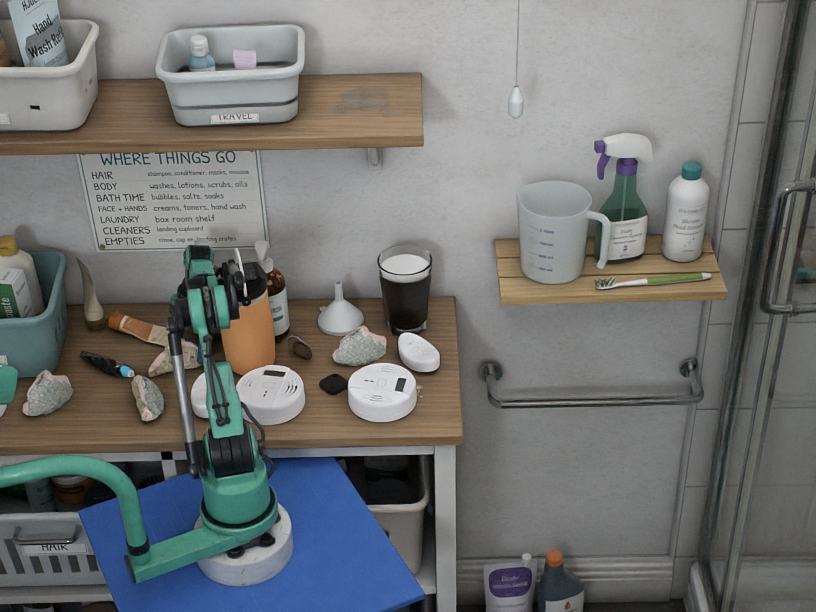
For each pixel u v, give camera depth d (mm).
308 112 1956
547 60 2046
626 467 2581
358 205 2207
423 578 2282
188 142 1901
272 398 2046
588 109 2098
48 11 1908
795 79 1980
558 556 2606
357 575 1891
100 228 2232
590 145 2138
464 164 2159
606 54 2040
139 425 2062
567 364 2420
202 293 1779
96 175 2168
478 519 2670
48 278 2247
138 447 2037
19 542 2150
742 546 2413
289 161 2155
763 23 2001
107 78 2064
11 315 2111
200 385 2095
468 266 2285
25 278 2115
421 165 2160
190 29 1976
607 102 2090
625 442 2540
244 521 1839
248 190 2186
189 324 1782
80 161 2152
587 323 2362
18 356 2126
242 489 1809
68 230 2238
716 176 2175
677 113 2103
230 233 2238
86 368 2181
